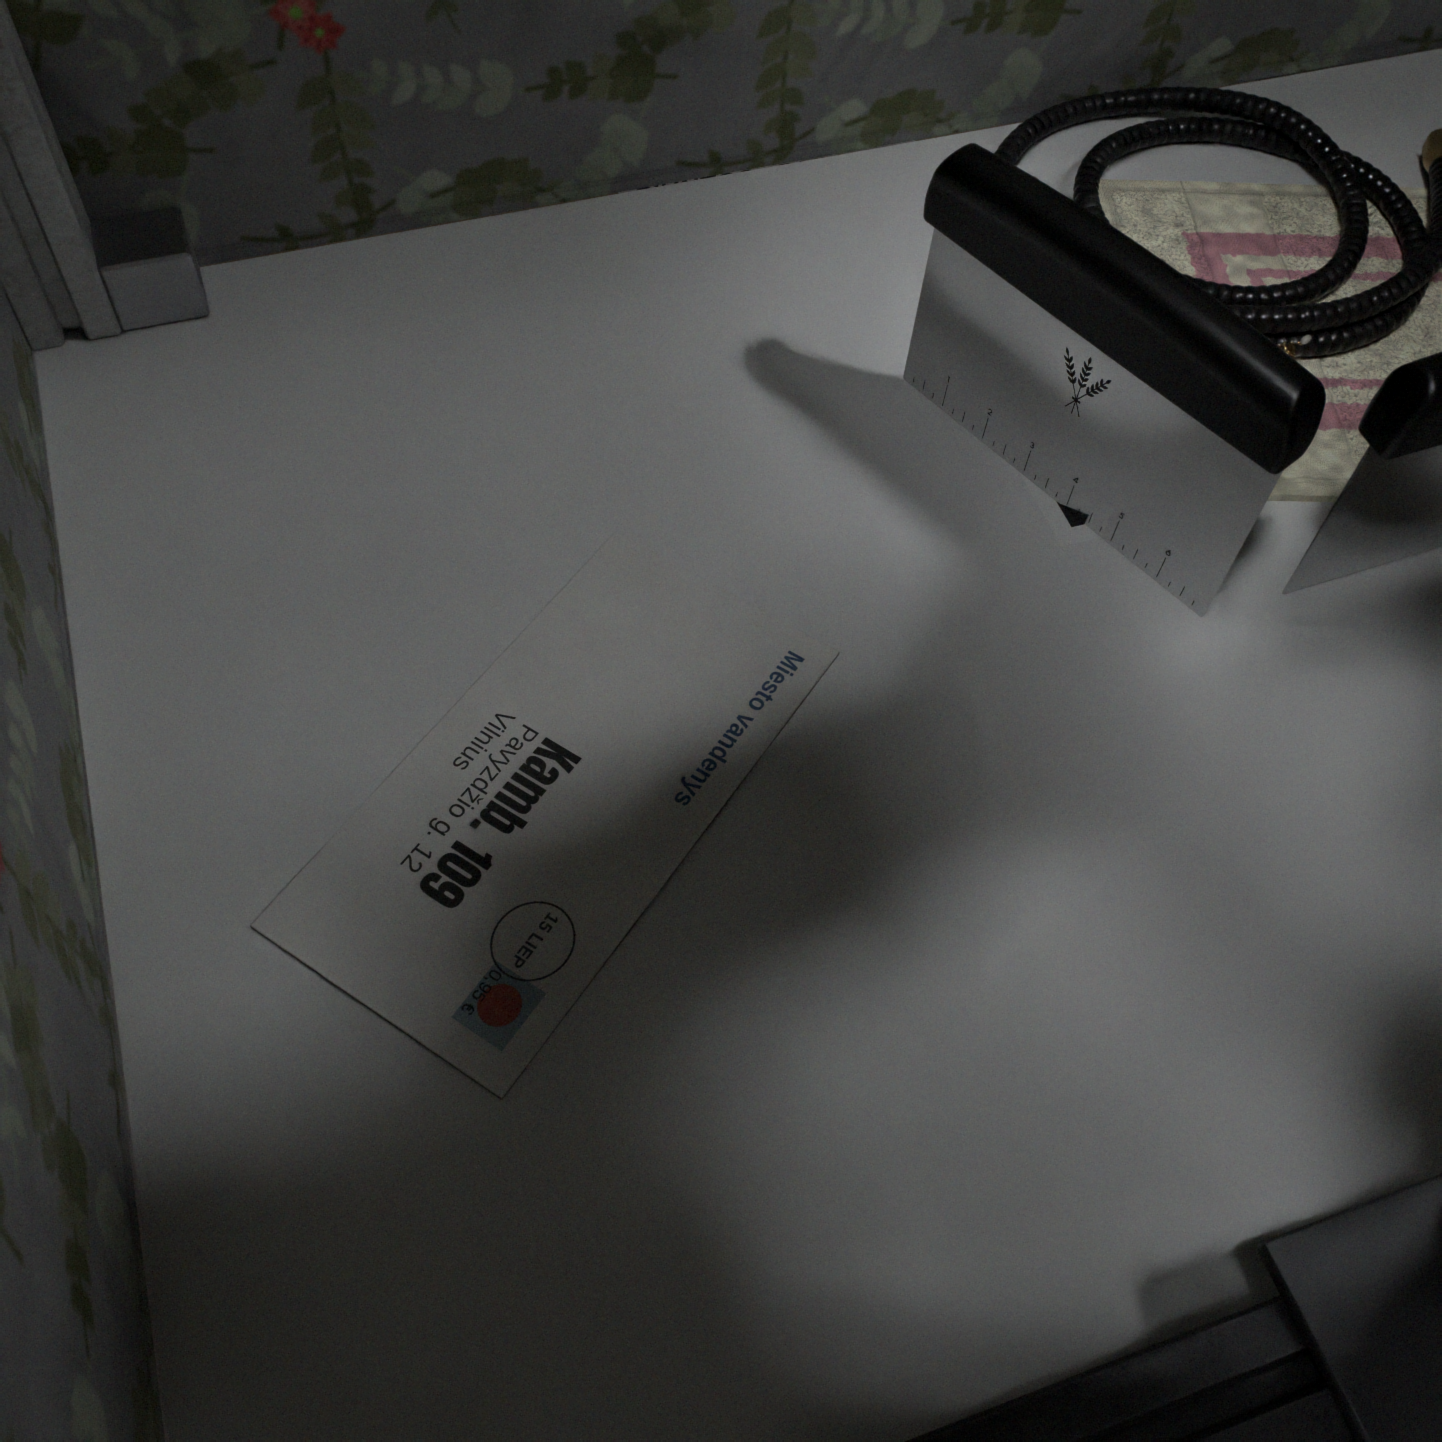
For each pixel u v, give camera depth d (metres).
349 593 0.577
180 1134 0.456
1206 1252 0.450
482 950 0.492
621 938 0.497
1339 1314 0.397
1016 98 0.761
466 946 0.493
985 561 0.602
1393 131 0.785
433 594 0.579
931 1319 0.435
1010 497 0.623
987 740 0.552
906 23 0.701
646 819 0.524
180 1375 0.417
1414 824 0.540
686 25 0.663
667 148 0.714
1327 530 0.565
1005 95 0.757
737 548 0.600
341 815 0.522
